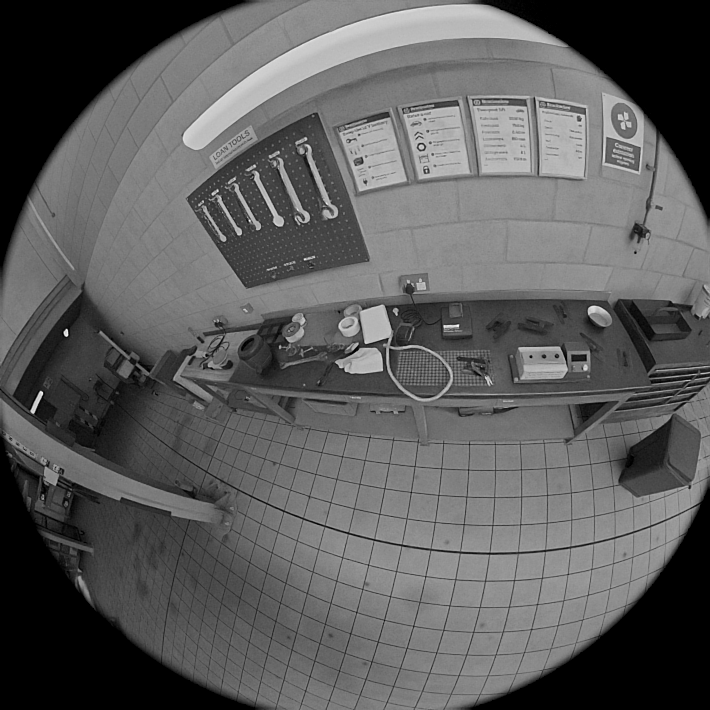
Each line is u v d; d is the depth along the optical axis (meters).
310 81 0.457
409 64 0.370
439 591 0.897
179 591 1.046
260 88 0.383
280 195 0.894
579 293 0.877
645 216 0.394
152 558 1.298
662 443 0.541
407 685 0.421
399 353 1.075
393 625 0.799
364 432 1.647
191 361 1.820
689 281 0.413
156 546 1.409
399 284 1.204
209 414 2.435
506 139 0.504
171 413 2.817
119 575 1.052
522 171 0.578
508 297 1.060
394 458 1.602
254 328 1.790
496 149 0.549
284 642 0.763
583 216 0.599
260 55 0.338
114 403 4.099
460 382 0.880
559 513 0.931
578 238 0.685
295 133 0.626
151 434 2.669
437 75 0.385
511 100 0.375
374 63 0.384
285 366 1.254
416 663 0.552
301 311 1.526
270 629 0.846
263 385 1.227
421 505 1.322
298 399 2.245
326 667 0.599
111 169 0.644
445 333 1.021
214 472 1.936
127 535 1.513
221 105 0.409
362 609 0.920
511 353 0.878
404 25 0.189
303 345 1.332
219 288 1.512
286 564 1.231
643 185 0.324
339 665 0.609
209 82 0.398
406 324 1.097
